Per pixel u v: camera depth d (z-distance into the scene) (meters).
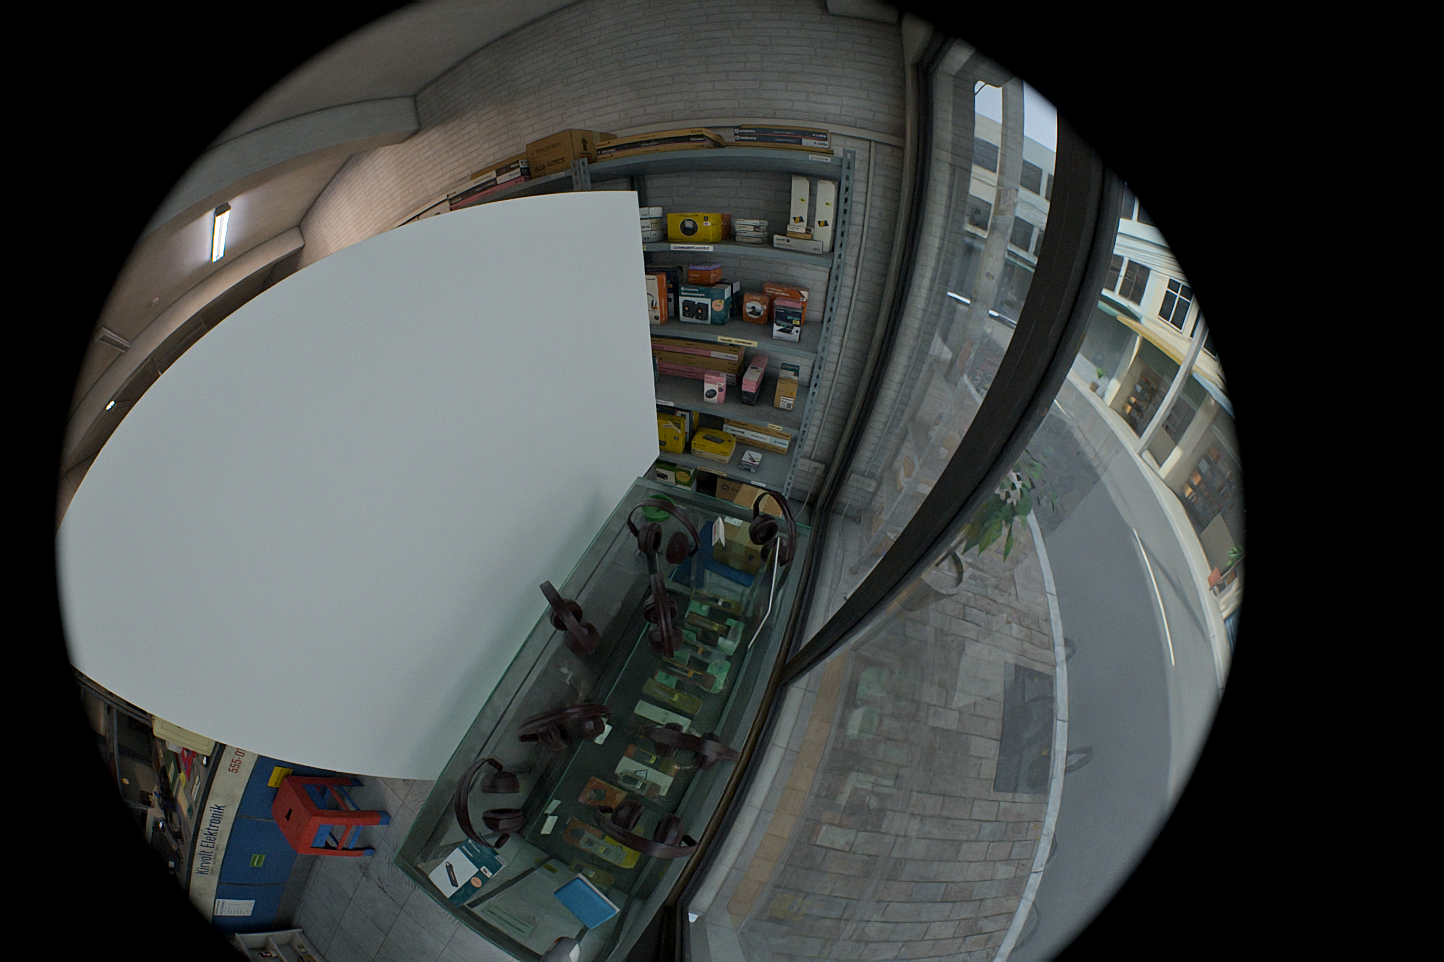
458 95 0.591
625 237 0.676
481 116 0.740
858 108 0.405
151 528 0.103
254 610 0.256
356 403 0.341
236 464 0.206
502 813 0.420
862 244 0.877
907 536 0.549
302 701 0.331
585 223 0.546
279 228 1.173
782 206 0.903
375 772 0.481
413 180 1.109
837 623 0.841
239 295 1.940
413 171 1.047
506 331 0.528
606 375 0.870
